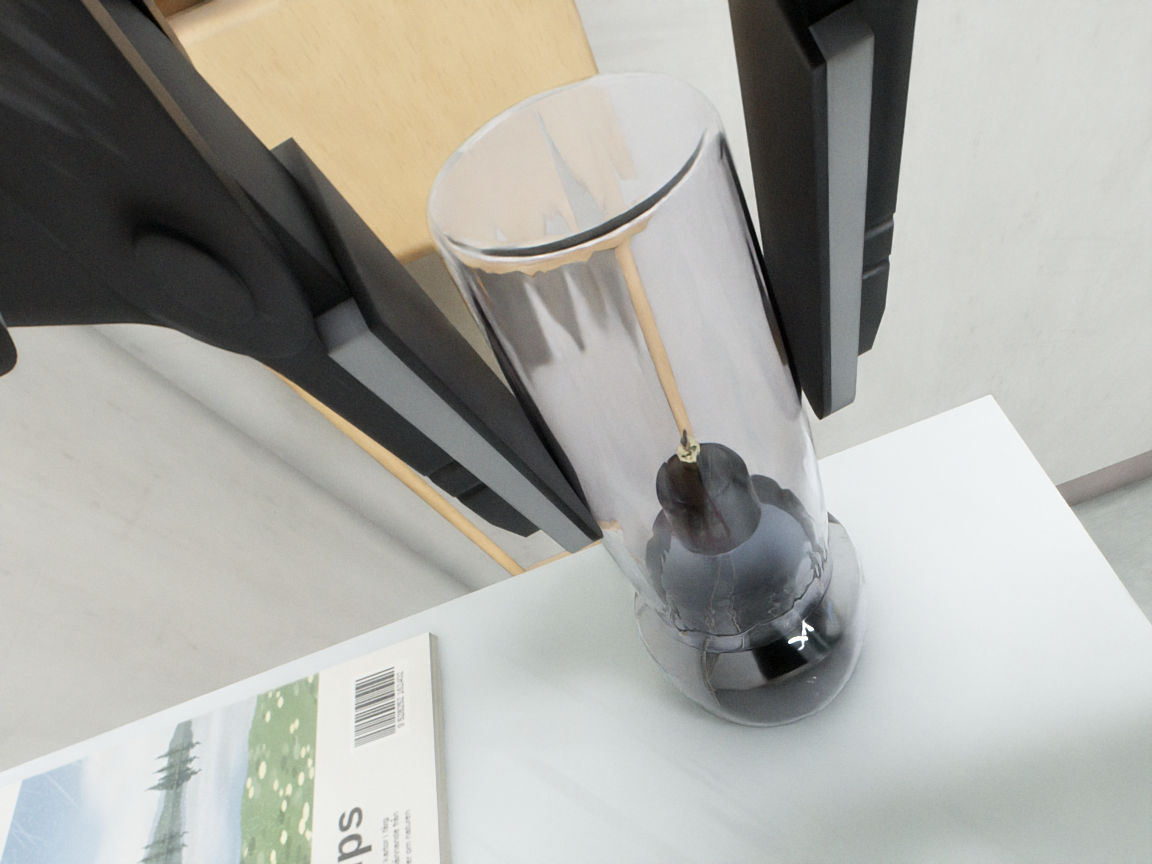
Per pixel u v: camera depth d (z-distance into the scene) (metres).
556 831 0.148
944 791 0.136
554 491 0.060
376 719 0.166
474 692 0.169
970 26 0.349
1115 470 0.930
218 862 0.157
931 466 0.171
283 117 0.255
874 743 0.143
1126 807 0.128
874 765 0.141
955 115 0.390
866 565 0.162
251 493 0.414
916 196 0.431
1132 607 0.145
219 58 0.236
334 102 0.257
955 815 0.133
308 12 0.234
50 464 0.295
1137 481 0.993
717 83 0.335
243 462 0.417
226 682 0.345
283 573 0.416
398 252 0.310
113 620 0.297
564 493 0.064
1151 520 0.962
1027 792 0.132
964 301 0.532
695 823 0.143
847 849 0.134
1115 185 0.475
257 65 0.241
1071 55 0.380
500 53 0.261
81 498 0.303
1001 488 0.164
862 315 0.060
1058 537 0.155
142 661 0.304
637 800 0.148
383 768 0.159
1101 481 0.949
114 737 0.186
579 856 0.145
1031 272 0.527
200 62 0.236
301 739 0.168
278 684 0.182
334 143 0.267
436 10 0.245
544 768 0.155
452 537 0.592
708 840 0.141
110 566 0.305
